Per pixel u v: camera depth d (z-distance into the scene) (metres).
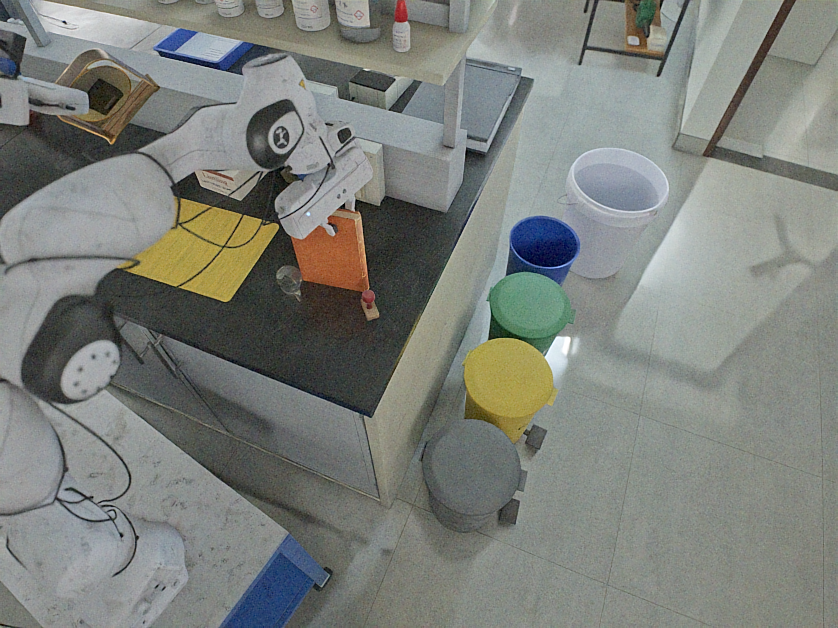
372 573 1.594
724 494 1.726
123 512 0.834
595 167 2.145
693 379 1.974
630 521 1.680
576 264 2.216
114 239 0.554
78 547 0.653
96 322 0.533
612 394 1.939
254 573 0.979
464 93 1.473
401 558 1.619
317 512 1.697
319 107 1.255
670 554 1.621
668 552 1.625
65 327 0.509
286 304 1.118
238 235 1.227
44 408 1.169
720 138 2.770
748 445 1.824
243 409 1.449
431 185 1.220
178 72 1.348
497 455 1.435
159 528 0.967
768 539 1.642
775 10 2.105
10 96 0.737
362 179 0.963
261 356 1.046
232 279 1.152
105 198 0.545
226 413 1.563
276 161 0.755
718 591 1.558
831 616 1.512
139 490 1.066
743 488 1.737
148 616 0.927
